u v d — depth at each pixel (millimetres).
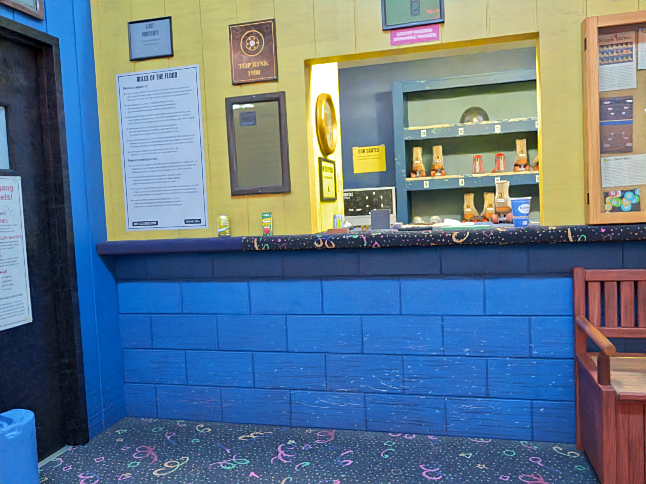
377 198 4296
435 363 2697
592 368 2237
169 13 2860
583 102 2370
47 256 2726
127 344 3138
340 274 2788
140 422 3080
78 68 2867
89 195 2921
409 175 4516
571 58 2392
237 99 2776
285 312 2879
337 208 3329
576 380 2468
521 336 2585
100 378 2964
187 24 2839
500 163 4090
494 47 4276
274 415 2936
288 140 2745
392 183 4658
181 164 2902
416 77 4546
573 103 2403
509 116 4374
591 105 2301
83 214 2870
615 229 2308
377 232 2595
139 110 2942
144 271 3076
